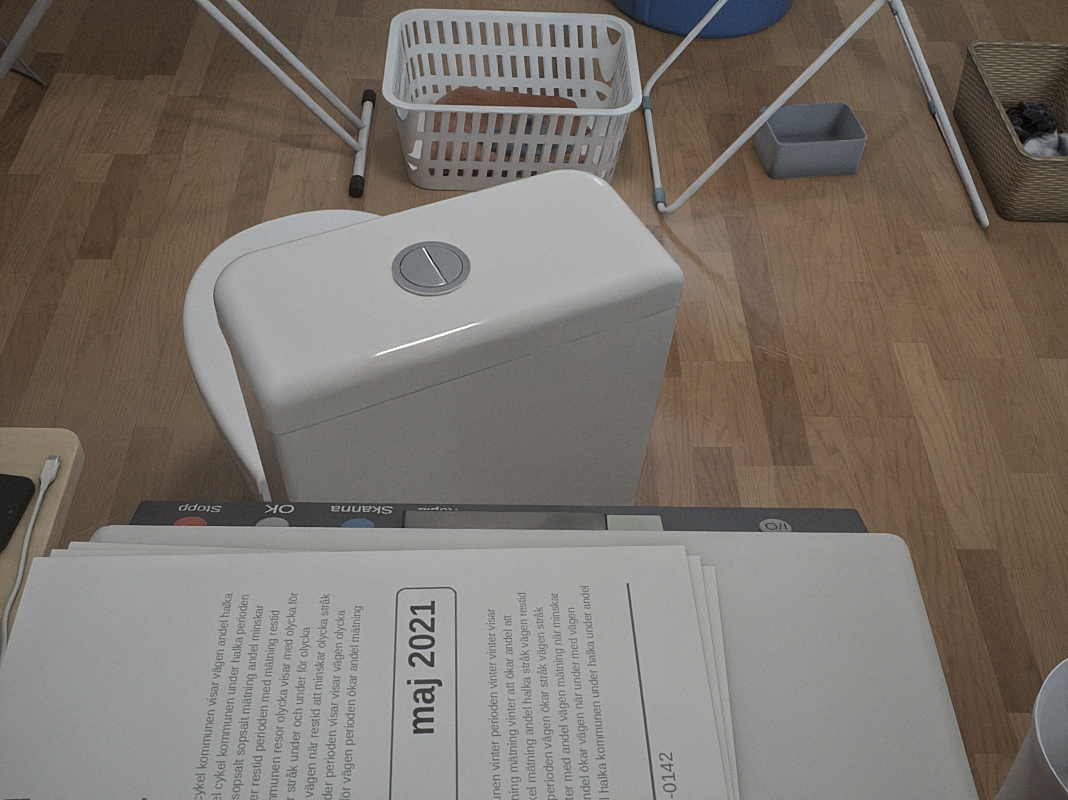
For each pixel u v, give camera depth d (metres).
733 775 0.472
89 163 2.399
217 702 0.481
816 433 1.985
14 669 0.488
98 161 2.405
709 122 2.596
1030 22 2.956
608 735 0.479
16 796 0.451
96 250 2.220
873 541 0.557
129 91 2.579
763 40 2.841
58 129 2.473
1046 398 2.065
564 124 2.250
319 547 0.541
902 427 2.003
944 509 1.886
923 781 0.476
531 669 0.498
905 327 2.173
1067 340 2.169
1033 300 2.240
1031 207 2.369
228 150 2.450
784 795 0.470
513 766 0.468
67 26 2.748
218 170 2.402
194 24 2.778
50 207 2.300
